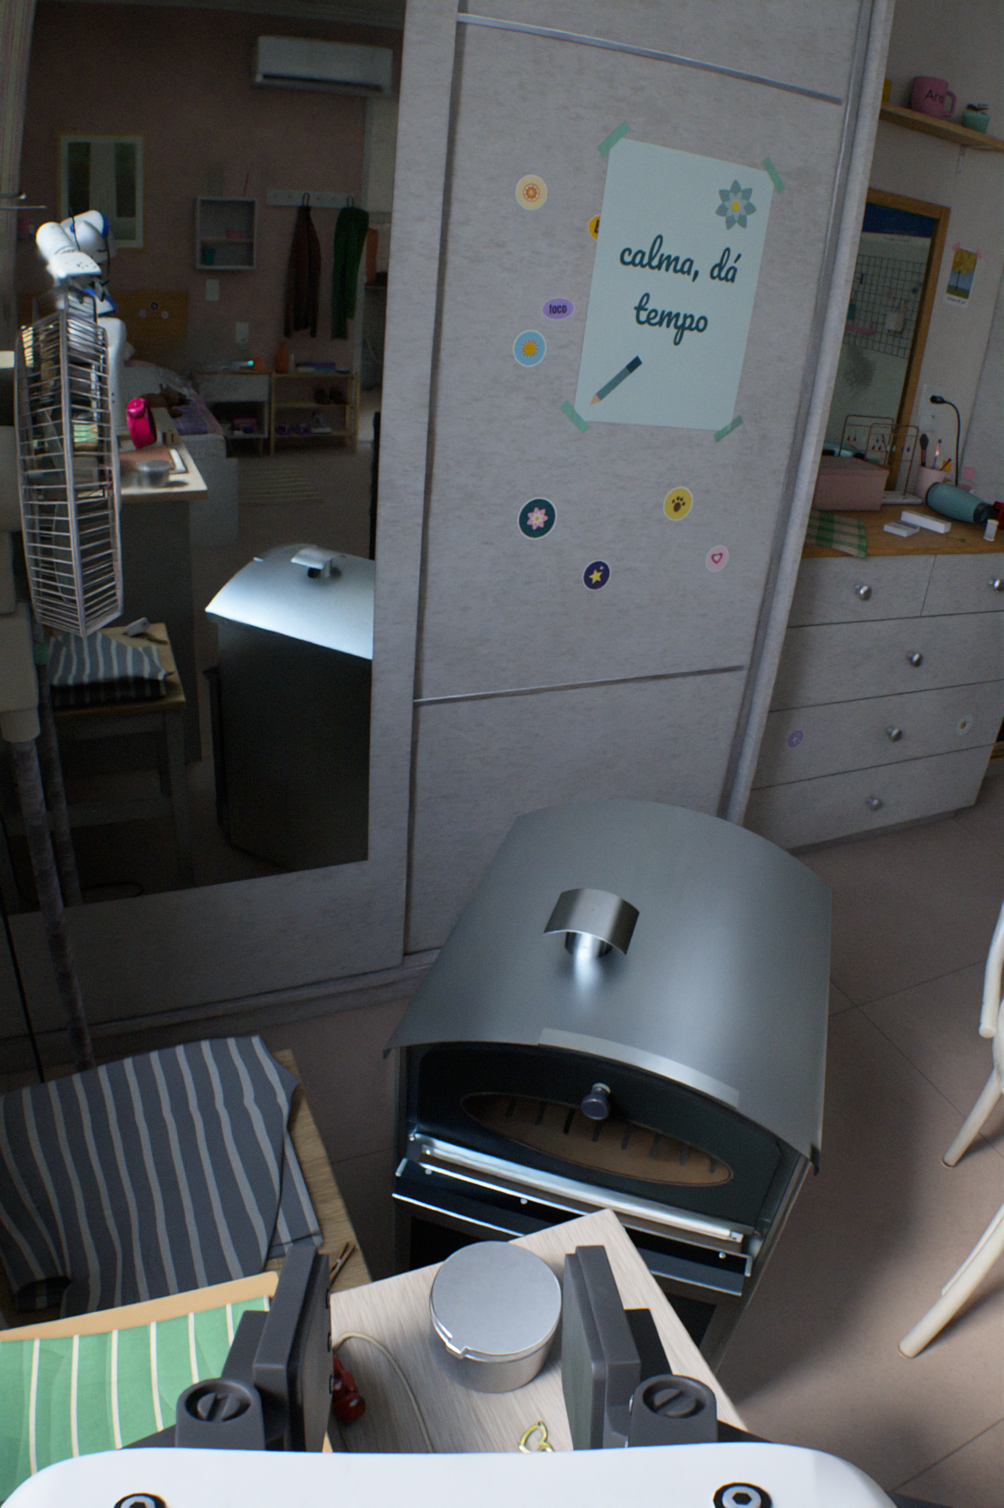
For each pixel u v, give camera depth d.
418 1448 0.490
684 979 1.020
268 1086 1.041
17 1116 0.914
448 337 1.340
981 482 2.533
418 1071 1.027
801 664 2.053
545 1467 0.094
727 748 1.934
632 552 1.632
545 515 1.533
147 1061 1.015
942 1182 1.543
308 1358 0.136
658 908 1.121
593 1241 0.628
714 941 1.087
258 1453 0.094
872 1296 1.343
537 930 1.096
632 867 1.192
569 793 1.816
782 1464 0.093
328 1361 0.160
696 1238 0.991
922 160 2.107
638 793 1.889
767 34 1.301
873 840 2.517
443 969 1.086
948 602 2.165
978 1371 1.226
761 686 1.863
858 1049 1.827
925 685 2.261
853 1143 1.616
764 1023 1.005
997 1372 1.223
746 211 1.426
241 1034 1.728
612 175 1.319
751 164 1.393
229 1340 0.435
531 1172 1.021
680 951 1.059
